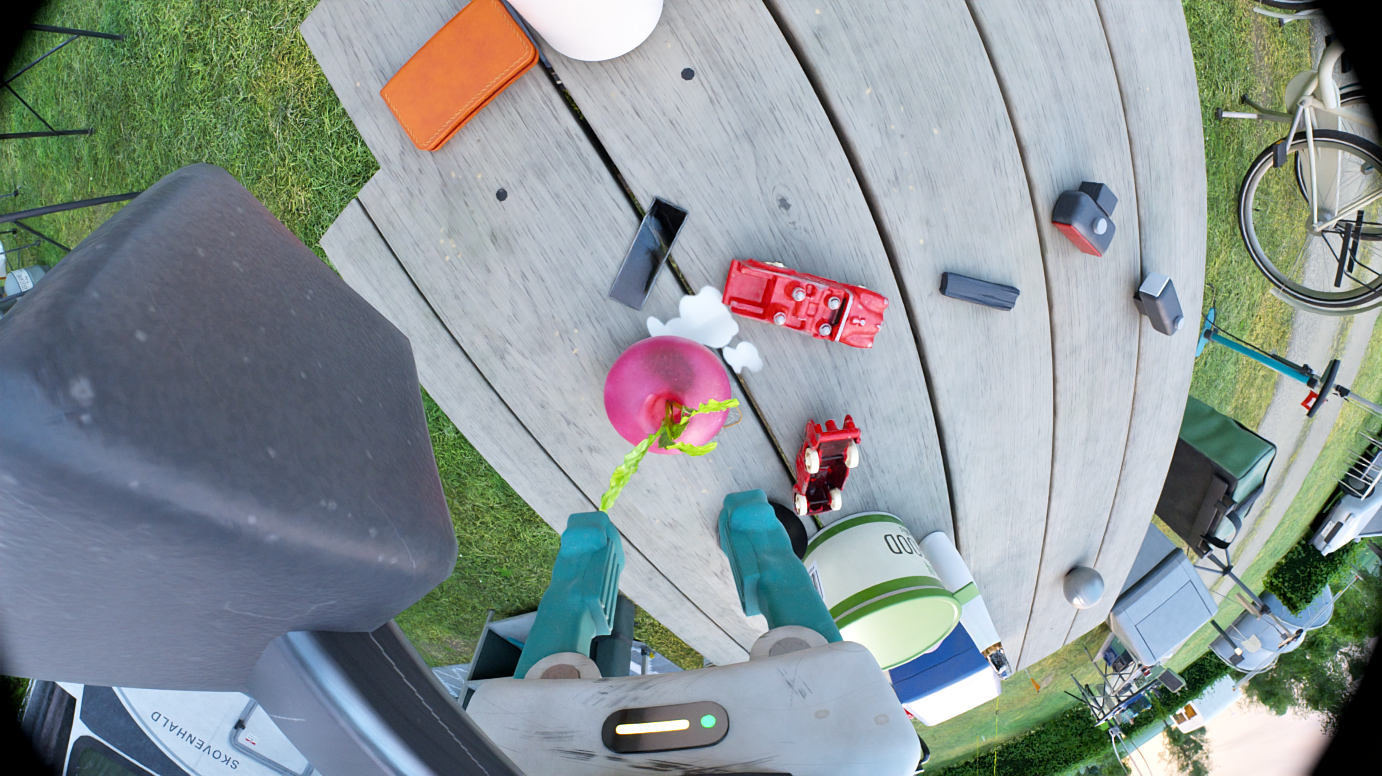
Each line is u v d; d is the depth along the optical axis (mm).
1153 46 156
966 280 257
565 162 234
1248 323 976
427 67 186
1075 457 354
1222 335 1024
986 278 265
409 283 558
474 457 1252
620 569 132
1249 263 843
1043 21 169
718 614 941
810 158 233
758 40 198
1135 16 148
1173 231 229
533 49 190
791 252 261
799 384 307
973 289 259
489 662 1488
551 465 716
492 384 640
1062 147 212
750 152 232
